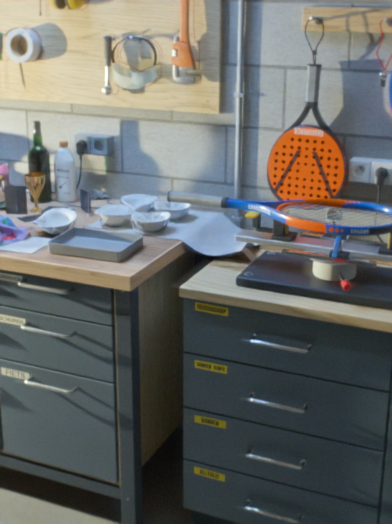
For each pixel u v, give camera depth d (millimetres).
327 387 2221
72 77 2898
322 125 2527
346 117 2559
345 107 2551
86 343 2429
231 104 2704
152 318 2583
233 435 2396
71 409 2531
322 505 2341
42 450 2635
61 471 2643
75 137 2931
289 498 2381
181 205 2776
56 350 2485
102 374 2439
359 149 2573
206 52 2664
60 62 2900
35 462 2691
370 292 2174
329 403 2233
